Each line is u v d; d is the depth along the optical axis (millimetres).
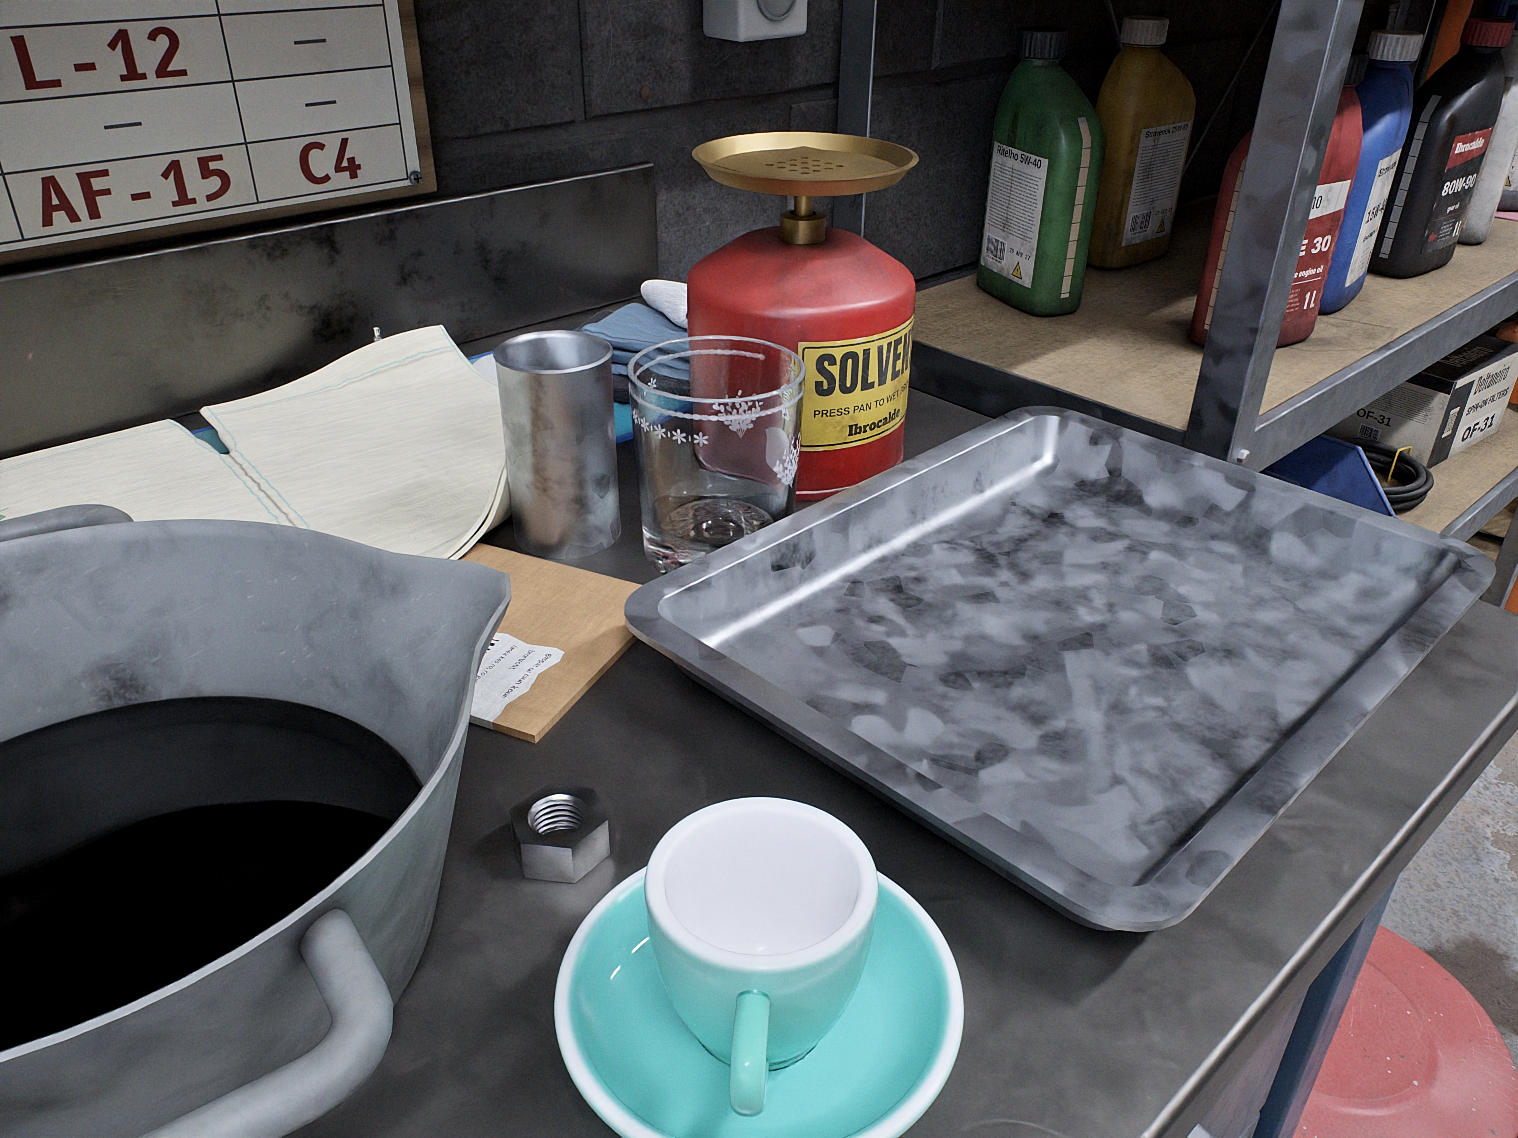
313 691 438
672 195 941
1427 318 1101
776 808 340
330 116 719
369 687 424
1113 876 400
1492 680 506
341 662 429
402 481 633
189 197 682
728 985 295
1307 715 476
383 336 789
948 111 1133
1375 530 558
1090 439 650
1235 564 581
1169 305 1123
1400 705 490
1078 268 1069
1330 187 958
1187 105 1170
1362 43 1703
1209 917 389
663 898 310
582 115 861
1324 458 1404
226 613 435
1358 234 1067
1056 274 1062
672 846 326
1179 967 371
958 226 1213
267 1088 238
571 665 497
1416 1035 901
